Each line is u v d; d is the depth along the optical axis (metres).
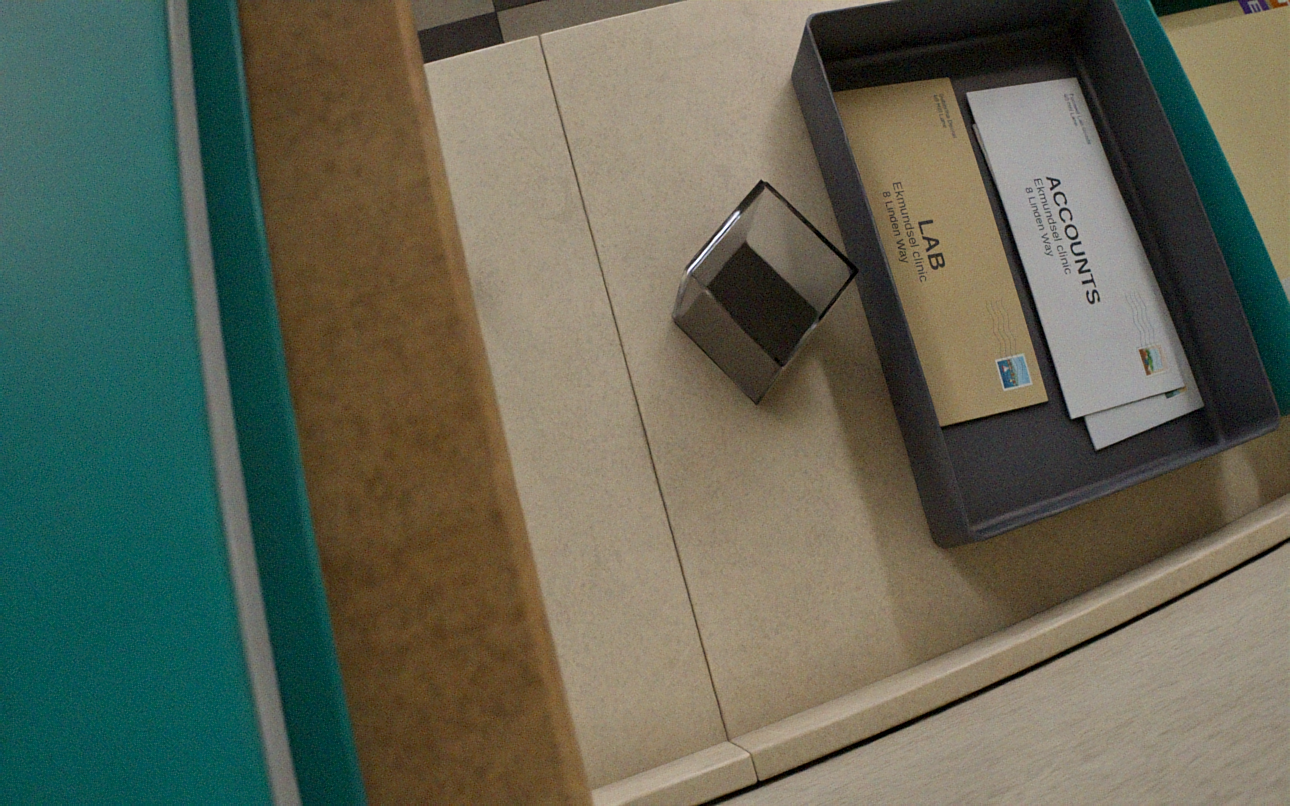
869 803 0.336
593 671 0.511
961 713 0.432
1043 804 0.256
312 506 0.131
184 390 0.094
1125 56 0.599
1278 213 0.599
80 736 0.084
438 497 0.133
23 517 0.089
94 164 0.100
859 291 0.579
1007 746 0.338
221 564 0.090
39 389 0.092
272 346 0.134
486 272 0.569
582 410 0.550
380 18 0.154
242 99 0.145
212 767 0.084
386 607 0.128
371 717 0.124
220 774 0.084
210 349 0.125
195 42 0.147
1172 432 0.575
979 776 0.314
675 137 0.605
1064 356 0.577
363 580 0.129
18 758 0.082
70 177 0.099
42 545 0.088
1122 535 0.557
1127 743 0.278
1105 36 0.615
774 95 0.620
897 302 0.521
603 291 0.572
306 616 0.124
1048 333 0.580
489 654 0.128
